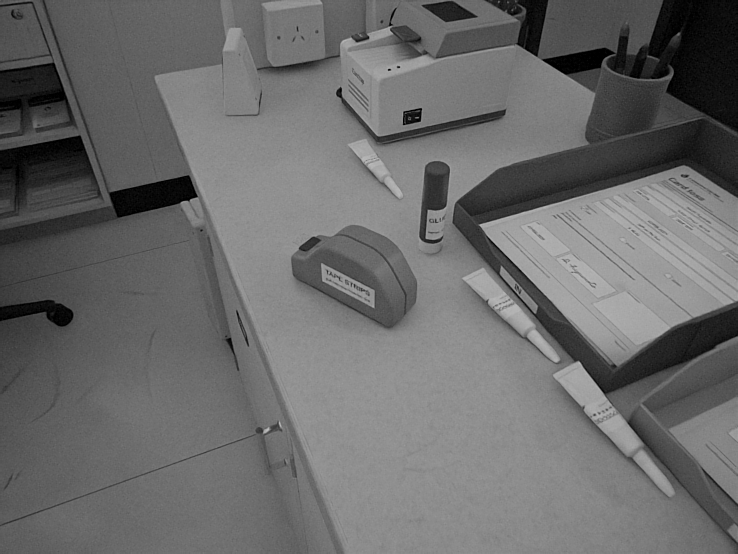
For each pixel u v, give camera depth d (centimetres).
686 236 62.9
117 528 125.4
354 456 44.5
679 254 60.7
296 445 47.9
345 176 72.6
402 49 79.4
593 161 68.3
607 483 43.0
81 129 177.7
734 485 42.0
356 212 67.2
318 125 82.0
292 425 47.2
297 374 50.2
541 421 46.9
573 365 48.7
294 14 88.5
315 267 55.4
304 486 75.0
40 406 148.0
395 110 75.1
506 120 83.3
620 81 70.8
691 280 57.8
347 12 95.4
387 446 45.2
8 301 175.2
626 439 44.0
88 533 124.6
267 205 68.1
